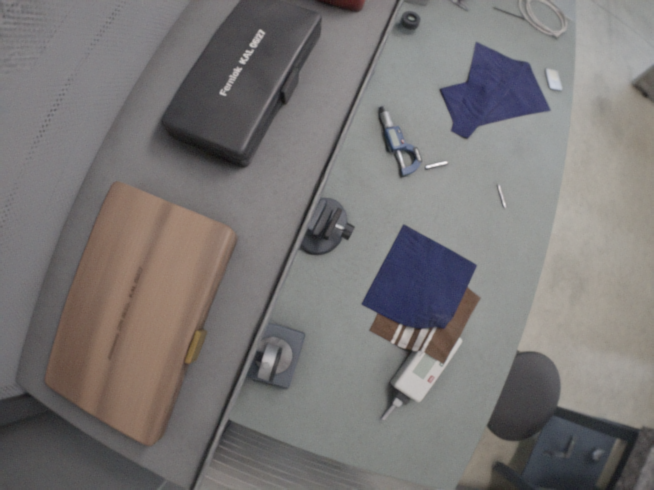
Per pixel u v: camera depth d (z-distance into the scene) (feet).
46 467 1.114
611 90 6.064
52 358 1.011
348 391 2.533
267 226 1.199
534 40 3.008
